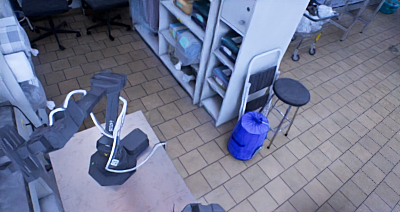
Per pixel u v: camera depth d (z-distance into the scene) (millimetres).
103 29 3290
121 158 965
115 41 3129
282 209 1874
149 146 1114
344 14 4905
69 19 3362
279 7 1580
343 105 2853
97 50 2951
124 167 995
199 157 2107
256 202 1888
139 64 2868
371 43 4144
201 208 528
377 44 4153
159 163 1062
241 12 1558
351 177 2159
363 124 2671
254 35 1645
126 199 934
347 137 2499
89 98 670
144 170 1029
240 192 1930
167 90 2626
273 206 1882
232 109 2301
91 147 1069
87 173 984
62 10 2597
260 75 2007
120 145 915
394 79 3429
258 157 2185
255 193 1940
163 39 2734
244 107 2091
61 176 958
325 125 2579
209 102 2446
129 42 3153
